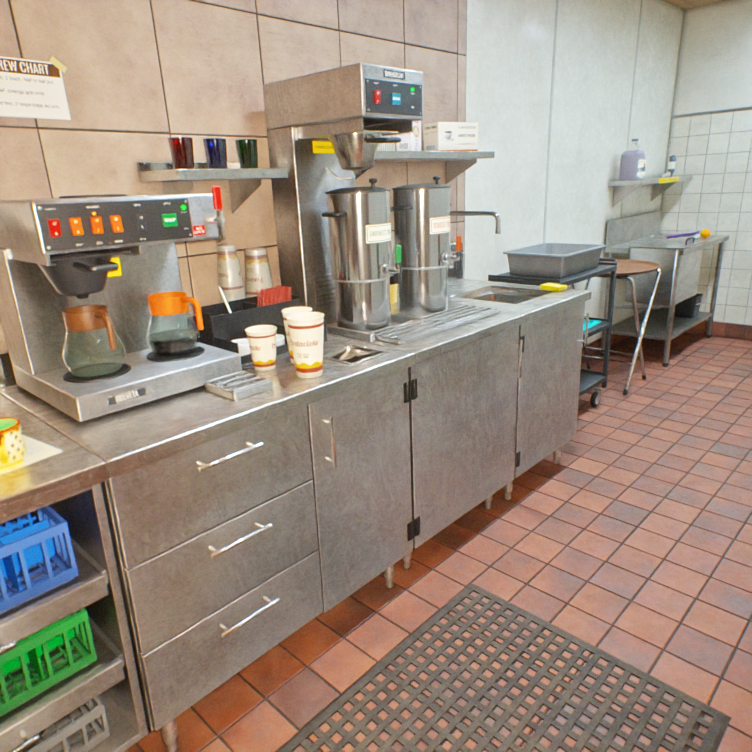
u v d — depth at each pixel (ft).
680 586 7.113
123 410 5.007
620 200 14.998
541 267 10.756
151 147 6.451
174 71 6.489
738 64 15.517
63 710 4.287
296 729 5.479
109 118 6.097
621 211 15.599
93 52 5.892
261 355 5.834
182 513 4.678
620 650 6.205
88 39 5.843
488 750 5.180
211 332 6.335
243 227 7.447
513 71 10.999
